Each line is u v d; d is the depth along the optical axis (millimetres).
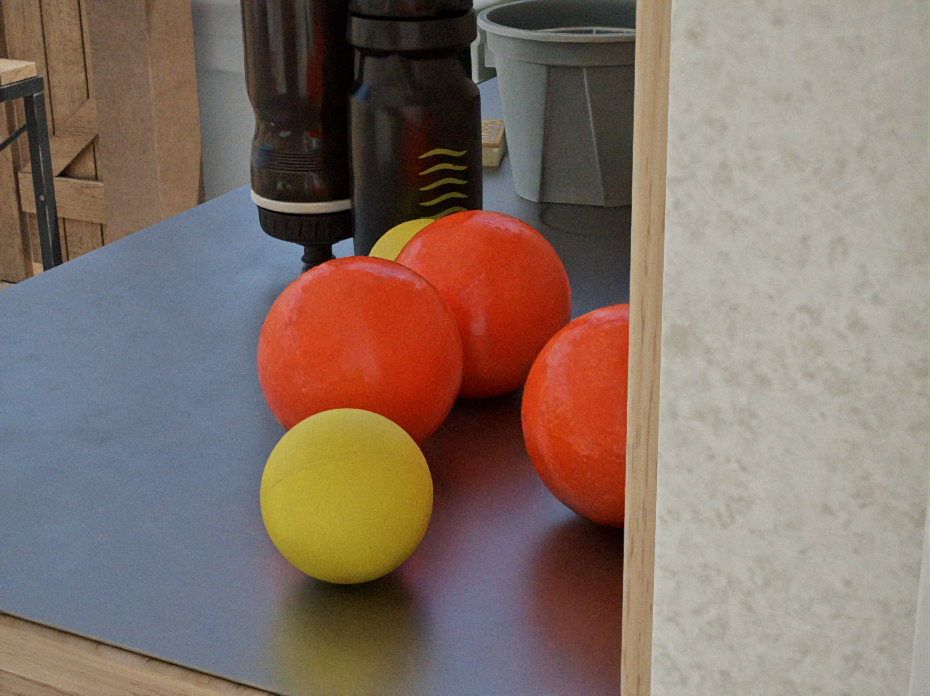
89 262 988
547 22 1148
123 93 1950
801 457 272
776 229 261
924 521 266
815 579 279
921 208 249
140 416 770
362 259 698
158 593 615
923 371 257
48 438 749
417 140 860
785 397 270
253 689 557
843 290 259
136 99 1944
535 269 748
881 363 260
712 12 254
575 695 548
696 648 295
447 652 574
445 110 859
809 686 286
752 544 282
